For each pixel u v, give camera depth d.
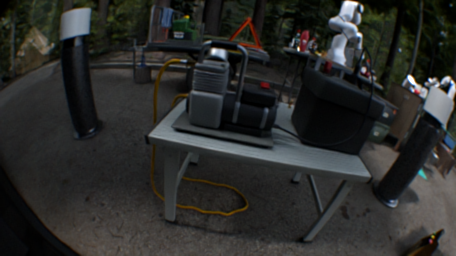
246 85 0.402
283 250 0.631
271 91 0.391
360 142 0.445
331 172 0.398
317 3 3.363
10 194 0.142
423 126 0.623
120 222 0.586
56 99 1.384
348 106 0.386
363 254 0.582
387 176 0.935
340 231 0.723
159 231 0.611
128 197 0.709
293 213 0.815
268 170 1.077
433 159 1.719
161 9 1.431
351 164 0.435
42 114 1.050
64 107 1.257
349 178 0.406
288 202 0.875
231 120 0.417
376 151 1.625
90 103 0.925
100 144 0.960
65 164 0.715
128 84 2.019
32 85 1.786
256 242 0.656
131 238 0.542
